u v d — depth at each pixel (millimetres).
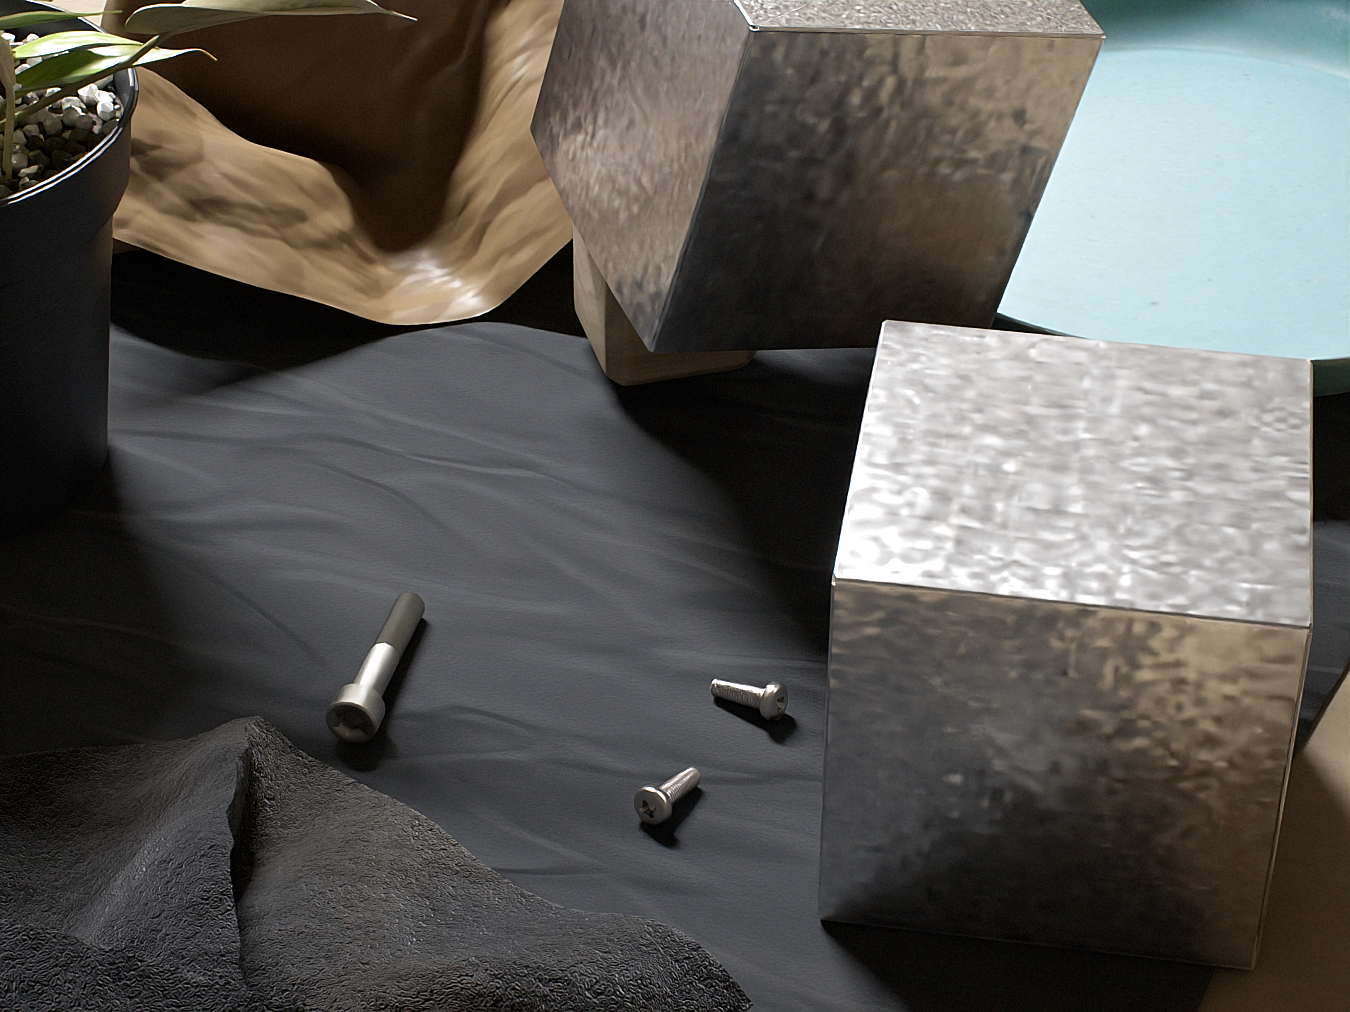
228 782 720
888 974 709
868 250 813
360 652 798
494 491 852
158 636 802
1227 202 954
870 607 664
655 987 686
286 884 707
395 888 711
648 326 810
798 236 801
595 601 815
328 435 872
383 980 675
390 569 825
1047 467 692
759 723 777
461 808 752
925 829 699
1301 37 1027
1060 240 936
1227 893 696
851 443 871
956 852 702
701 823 748
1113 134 987
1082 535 673
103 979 656
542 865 736
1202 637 654
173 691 785
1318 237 938
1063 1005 700
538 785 758
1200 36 1034
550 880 732
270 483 854
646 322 811
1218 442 700
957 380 718
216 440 870
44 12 789
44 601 813
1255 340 894
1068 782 684
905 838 701
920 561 665
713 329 813
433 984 673
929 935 719
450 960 681
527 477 857
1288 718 664
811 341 829
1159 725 670
